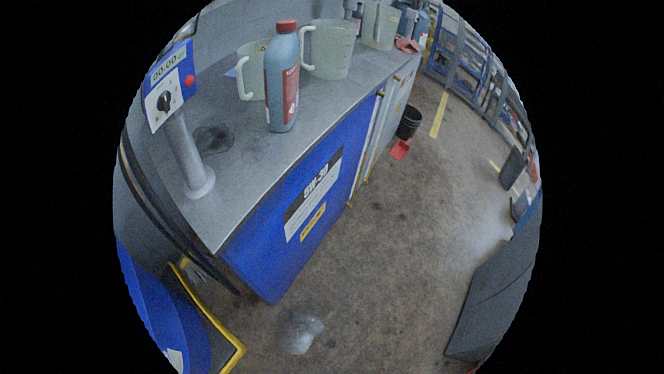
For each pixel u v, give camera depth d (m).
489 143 2.193
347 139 0.707
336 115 0.518
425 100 2.344
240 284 1.131
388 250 1.330
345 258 1.282
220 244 0.332
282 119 0.437
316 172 0.614
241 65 0.394
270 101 0.400
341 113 0.525
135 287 0.323
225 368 0.745
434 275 1.260
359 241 1.345
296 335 1.027
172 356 0.353
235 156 0.427
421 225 1.441
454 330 1.051
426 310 1.138
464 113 2.430
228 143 0.444
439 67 2.680
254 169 0.414
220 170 0.406
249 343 0.961
